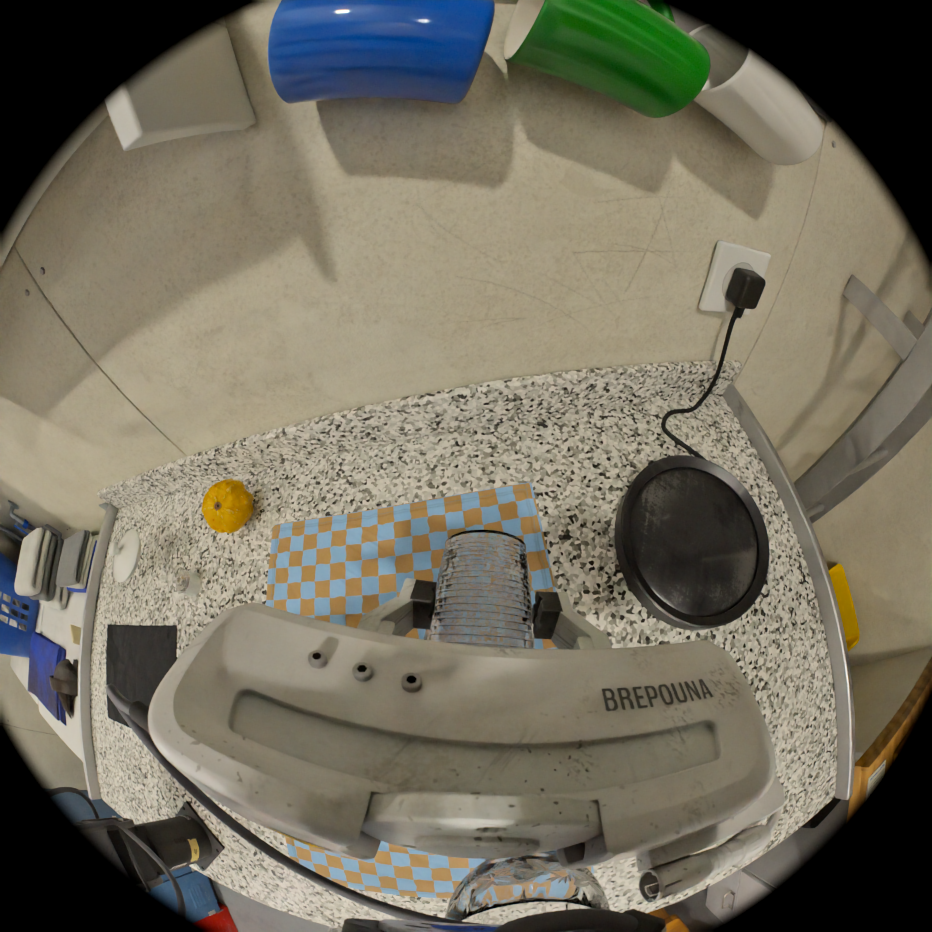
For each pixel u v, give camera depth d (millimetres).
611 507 316
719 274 215
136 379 244
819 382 359
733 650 215
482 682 86
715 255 202
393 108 115
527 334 299
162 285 176
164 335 217
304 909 101
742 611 215
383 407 344
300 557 332
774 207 140
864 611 426
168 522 388
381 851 161
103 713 215
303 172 143
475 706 78
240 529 362
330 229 188
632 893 97
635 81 63
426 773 58
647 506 293
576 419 379
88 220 86
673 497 293
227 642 82
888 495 372
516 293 259
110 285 148
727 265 205
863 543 474
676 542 269
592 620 263
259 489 391
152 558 358
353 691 78
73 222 76
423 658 94
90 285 134
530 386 340
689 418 358
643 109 85
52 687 200
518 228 206
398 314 266
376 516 346
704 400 370
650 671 86
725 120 72
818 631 189
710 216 174
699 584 244
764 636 211
